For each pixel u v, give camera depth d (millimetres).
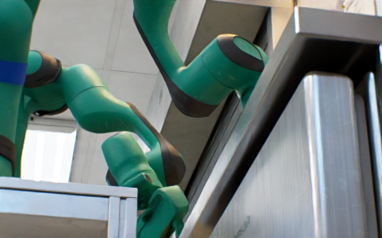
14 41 1451
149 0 1698
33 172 6007
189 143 4256
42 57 2172
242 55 1641
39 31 4639
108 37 4688
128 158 1948
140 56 4854
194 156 4384
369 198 819
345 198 800
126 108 2137
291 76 918
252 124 1013
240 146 1063
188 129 4126
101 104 2133
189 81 1677
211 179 1203
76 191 1245
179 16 3855
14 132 1466
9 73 1460
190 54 3547
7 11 1440
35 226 1359
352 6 2542
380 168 823
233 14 3299
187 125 4091
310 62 893
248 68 1652
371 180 828
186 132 4153
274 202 929
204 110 1694
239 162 1103
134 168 1938
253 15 3304
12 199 1222
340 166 815
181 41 3728
